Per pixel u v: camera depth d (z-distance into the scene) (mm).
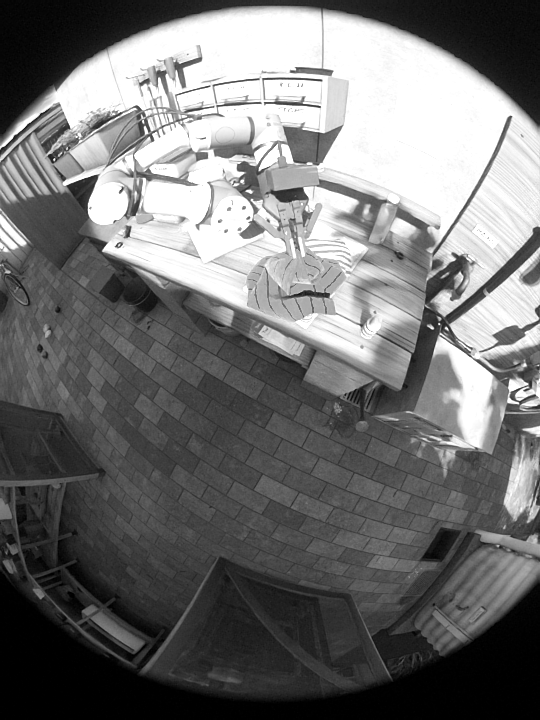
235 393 1244
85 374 1318
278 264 417
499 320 546
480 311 594
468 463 1001
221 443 1159
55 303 1593
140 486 1071
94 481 1062
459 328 748
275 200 315
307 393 1228
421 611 482
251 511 1031
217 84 217
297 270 401
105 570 775
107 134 351
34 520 555
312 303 408
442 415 695
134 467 1113
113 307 1484
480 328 655
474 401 683
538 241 199
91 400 1252
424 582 699
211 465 1123
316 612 603
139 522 985
